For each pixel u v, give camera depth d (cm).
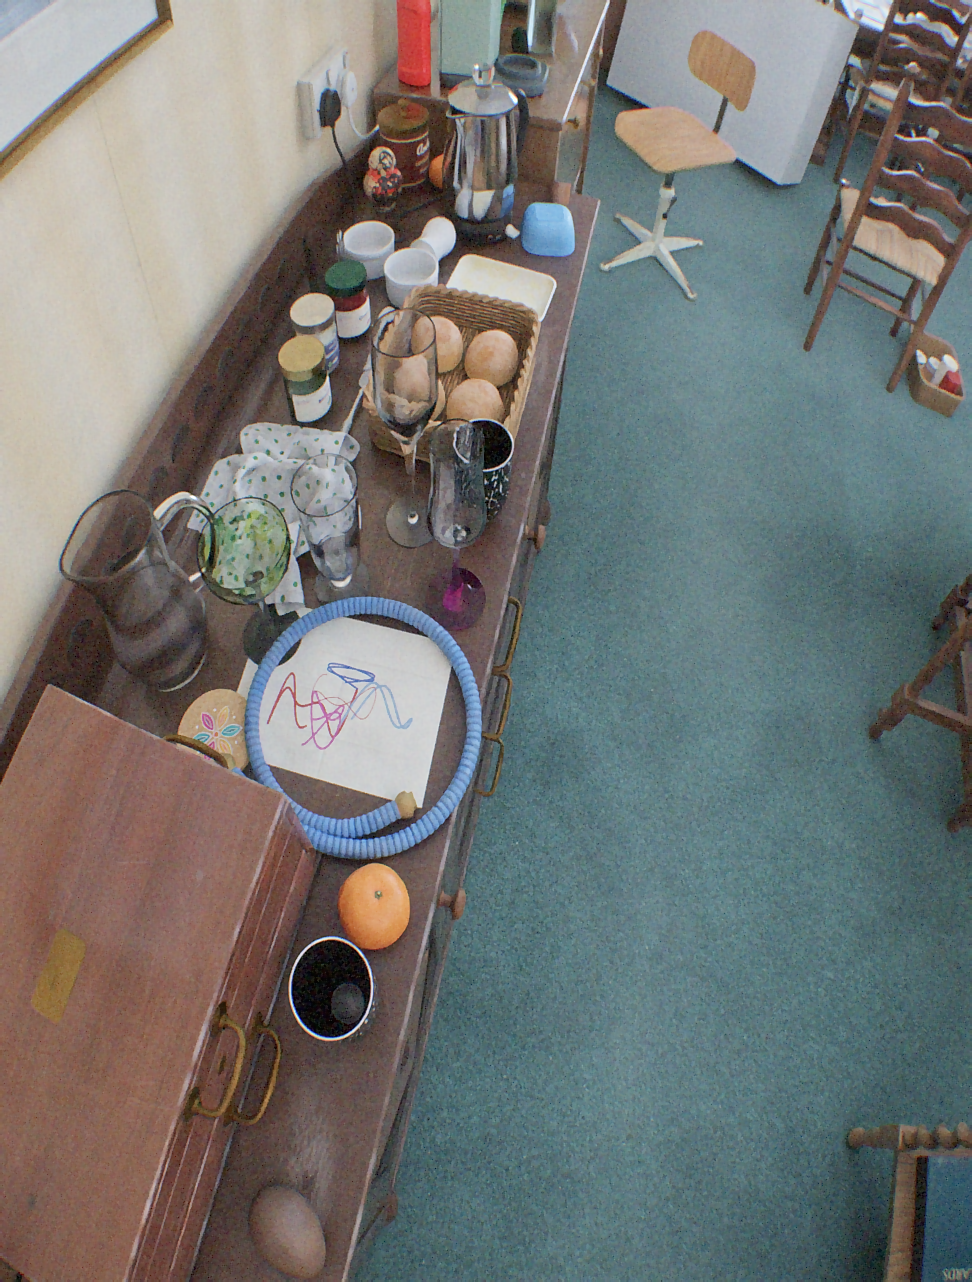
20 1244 37.3
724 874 162.5
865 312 271.6
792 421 234.3
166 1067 44.5
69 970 46.6
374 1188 86.6
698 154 228.2
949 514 221.5
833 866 164.1
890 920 158.0
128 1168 41.0
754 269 276.5
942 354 256.7
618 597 195.9
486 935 153.8
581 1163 132.7
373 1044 60.5
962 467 233.4
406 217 117.9
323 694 75.8
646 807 169.3
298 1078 58.5
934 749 180.0
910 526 217.0
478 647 79.6
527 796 169.1
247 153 89.7
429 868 68.3
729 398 236.6
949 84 314.3
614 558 201.8
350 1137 56.6
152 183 71.3
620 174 304.4
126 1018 45.7
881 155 188.6
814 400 240.8
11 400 58.5
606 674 185.0
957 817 164.6
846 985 150.8
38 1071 43.0
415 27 112.6
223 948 48.8
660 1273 122.5
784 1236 125.5
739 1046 144.5
